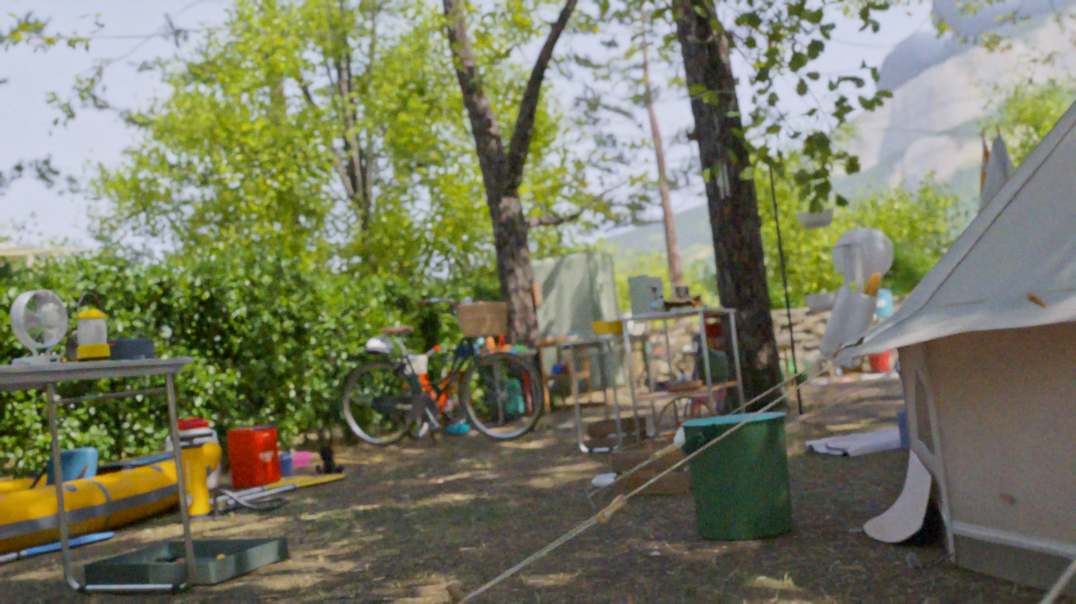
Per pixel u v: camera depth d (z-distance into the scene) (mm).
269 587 2917
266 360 7983
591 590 2433
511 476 5176
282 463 6626
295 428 8208
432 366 10282
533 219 12006
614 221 25812
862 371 12528
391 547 3405
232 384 7814
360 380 9418
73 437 6342
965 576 2163
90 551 4035
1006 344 2024
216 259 8108
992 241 2244
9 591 3238
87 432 6304
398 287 10426
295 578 3014
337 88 16427
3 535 3952
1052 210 2130
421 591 2649
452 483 5160
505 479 5107
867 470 3961
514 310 11459
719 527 2879
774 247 14415
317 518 4364
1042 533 1966
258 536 3887
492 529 3536
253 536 4009
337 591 2761
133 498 4675
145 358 2950
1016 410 2018
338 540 3679
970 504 2182
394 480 5672
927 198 16384
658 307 5877
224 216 13355
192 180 14092
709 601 2217
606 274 12732
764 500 2853
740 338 7631
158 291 6887
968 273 2237
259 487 5742
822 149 5640
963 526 2212
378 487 5382
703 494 2921
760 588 2280
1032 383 1962
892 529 2702
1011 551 2059
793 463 4423
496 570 2811
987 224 2310
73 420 5888
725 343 7728
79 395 6503
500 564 2905
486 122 11515
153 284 6897
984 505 2136
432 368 10484
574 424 8681
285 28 13770
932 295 2293
